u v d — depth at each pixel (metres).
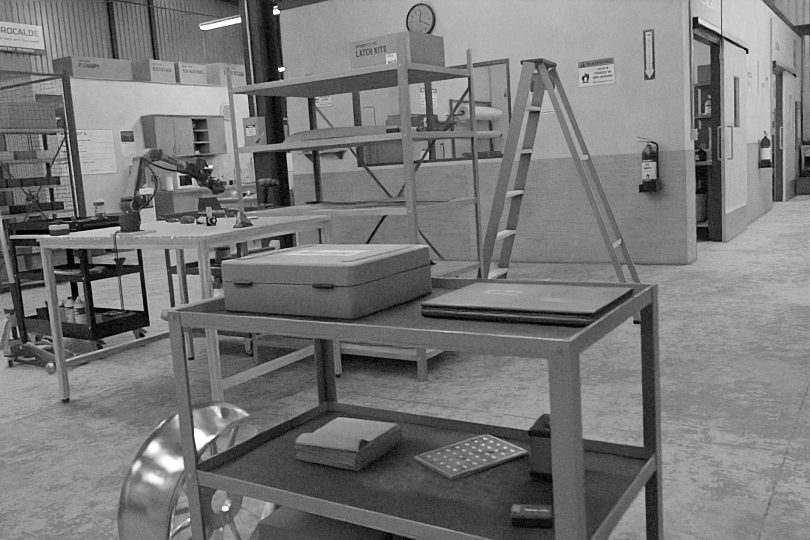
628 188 7.220
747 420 3.072
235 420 1.926
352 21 8.633
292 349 4.809
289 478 1.572
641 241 7.228
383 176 8.713
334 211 4.062
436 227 8.432
